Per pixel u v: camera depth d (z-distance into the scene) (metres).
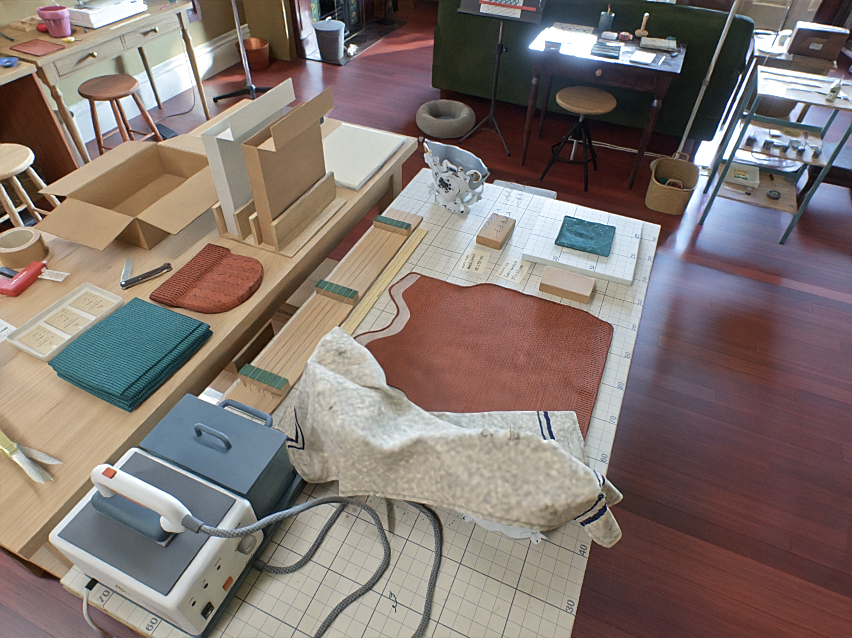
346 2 5.169
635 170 3.206
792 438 2.067
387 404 0.986
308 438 0.997
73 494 0.900
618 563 1.722
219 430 0.915
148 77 3.796
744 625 1.603
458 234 1.602
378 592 0.895
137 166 1.513
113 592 0.886
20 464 0.910
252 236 1.395
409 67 4.627
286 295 1.438
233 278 1.259
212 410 0.943
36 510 0.878
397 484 0.942
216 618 0.841
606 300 1.411
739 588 1.676
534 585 0.908
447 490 0.893
